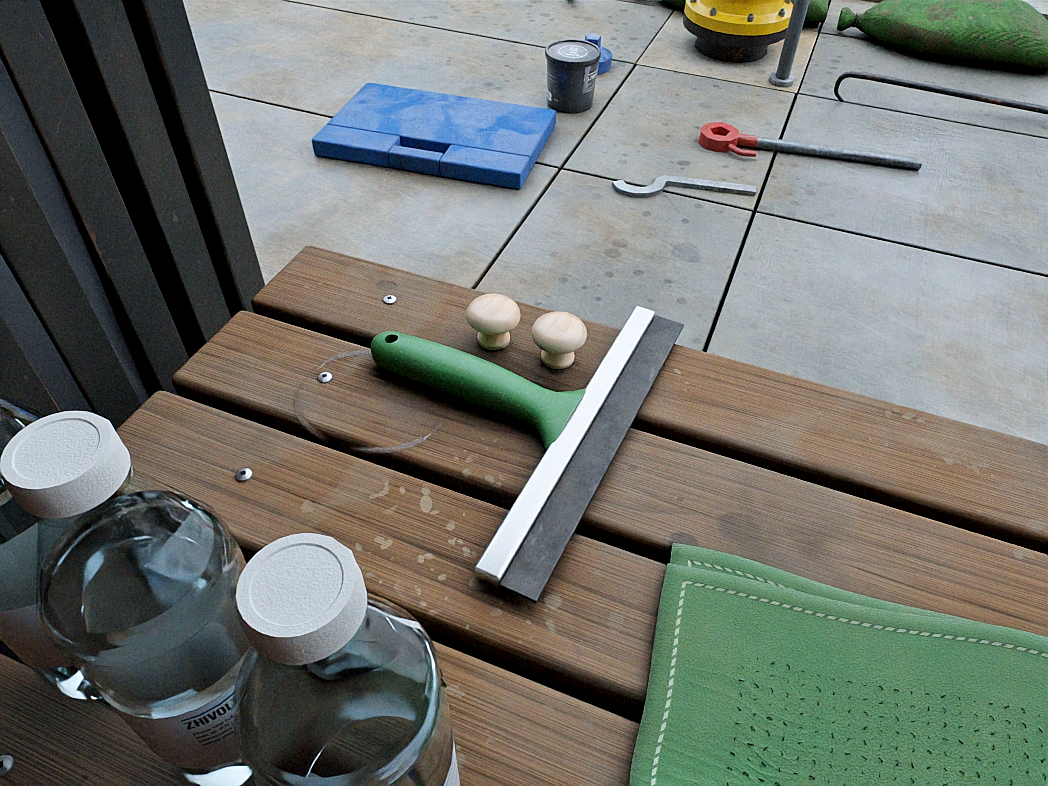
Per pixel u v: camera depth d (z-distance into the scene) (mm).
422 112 1661
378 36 2031
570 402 491
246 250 736
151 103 592
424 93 1723
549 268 1348
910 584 420
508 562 412
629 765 353
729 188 1520
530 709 370
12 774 347
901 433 496
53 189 618
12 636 316
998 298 1309
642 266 1356
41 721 363
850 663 384
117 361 634
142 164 601
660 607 402
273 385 517
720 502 456
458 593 413
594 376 512
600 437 480
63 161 536
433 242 1397
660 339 546
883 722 365
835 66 1944
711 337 1235
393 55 1950
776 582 418
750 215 1475
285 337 551
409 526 441
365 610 194
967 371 1184
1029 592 418
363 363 533
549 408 484
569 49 1707
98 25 531
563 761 354
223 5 2164
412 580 418
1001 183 1567
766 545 436
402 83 1841
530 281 1322
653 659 384
